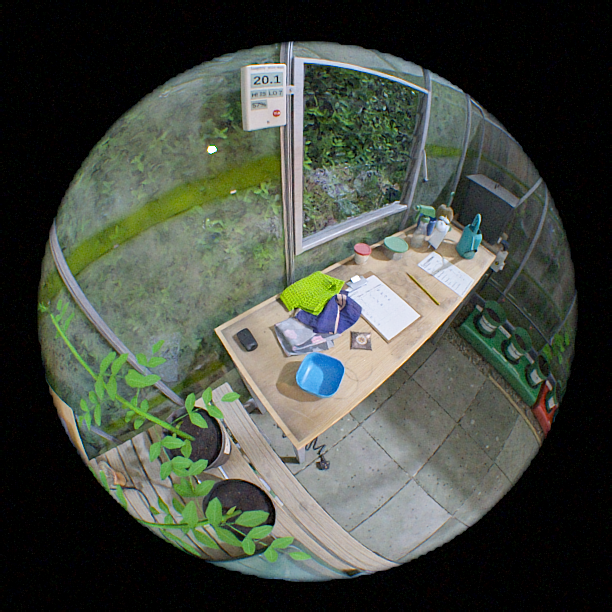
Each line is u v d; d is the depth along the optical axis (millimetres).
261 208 839
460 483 952
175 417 411
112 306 666
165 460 428
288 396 552
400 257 880
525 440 1005
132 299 702
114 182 444
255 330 666
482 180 1027
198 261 766
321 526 361
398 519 873
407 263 859
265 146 662
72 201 336
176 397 795
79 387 687
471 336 1511
